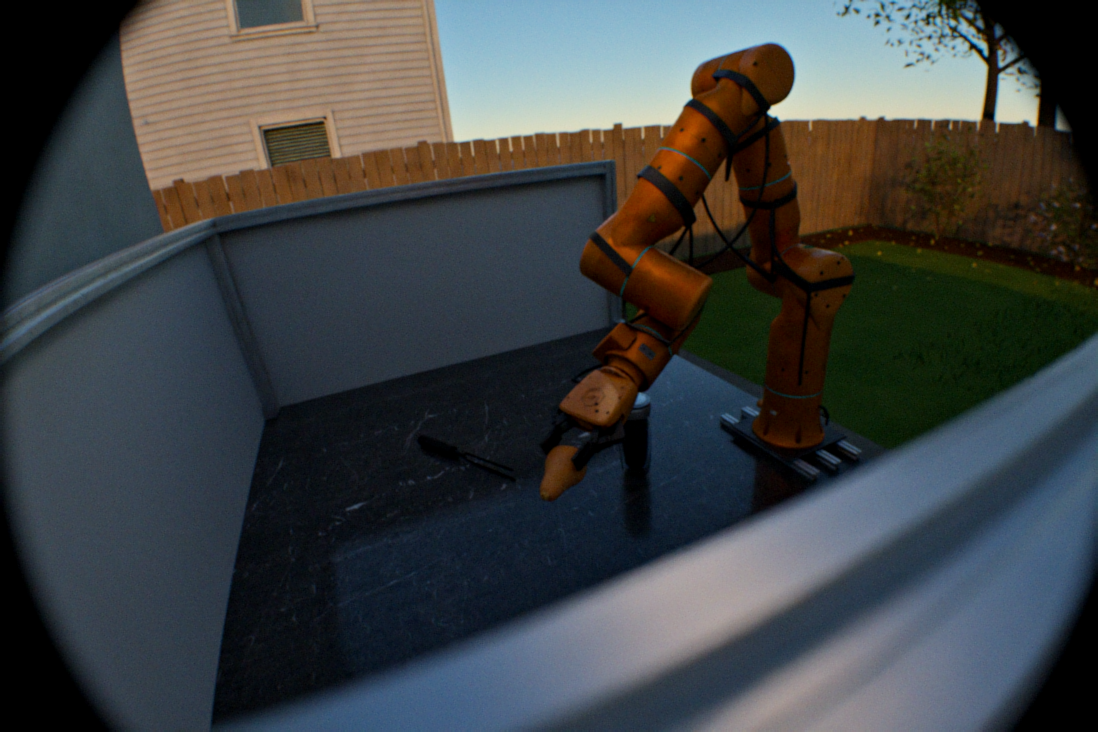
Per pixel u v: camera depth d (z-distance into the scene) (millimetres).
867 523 69
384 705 51
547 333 1867
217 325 1243
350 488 1135
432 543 948
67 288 509
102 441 585
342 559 926
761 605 59
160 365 833
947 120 6559
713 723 55
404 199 1496
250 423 1328
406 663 714
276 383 1542
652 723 55
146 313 819
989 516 78
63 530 451
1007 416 88
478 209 1597
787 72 742
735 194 6908
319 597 842
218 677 696
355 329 1582
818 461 1059
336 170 4737
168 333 903
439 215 1555
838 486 77
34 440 438
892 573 68
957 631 51
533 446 1225
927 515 69
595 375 831
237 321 1401
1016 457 78
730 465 1081
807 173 7346
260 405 1488
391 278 1568
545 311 1830
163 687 543
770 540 68
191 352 1007
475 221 1607
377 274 1547
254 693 672
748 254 1062
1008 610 52
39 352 480
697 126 754
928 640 51
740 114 756
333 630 776
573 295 1851
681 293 763
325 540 978
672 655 54
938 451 82
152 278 877
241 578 892
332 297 1517
